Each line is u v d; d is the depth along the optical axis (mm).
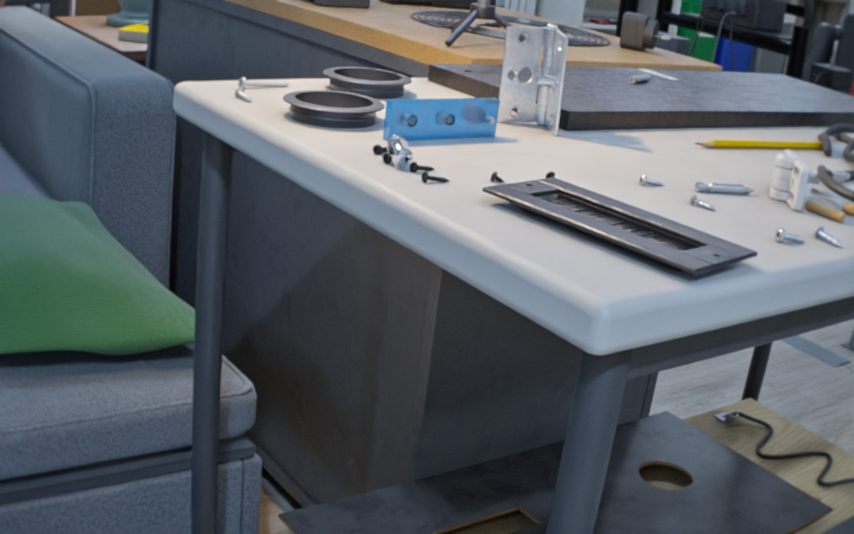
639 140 828
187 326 1067
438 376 1201
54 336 988
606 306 476
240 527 1107
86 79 1520
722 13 3298
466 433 1261
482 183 644
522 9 5853
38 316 994
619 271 518
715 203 670
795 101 1060
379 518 1032
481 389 1249
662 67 1236
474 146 736
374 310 1284
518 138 778
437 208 583
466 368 1223
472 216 577
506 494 1102
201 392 924
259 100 803
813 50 3990
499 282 529
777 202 696
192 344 1128
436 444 1238
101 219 1542
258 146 726
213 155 853
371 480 1334
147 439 1001
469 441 1269
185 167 1714
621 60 1206
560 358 1312
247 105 781
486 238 544
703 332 555
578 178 685
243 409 1058
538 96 866
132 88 1509
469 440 1268
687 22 3433
